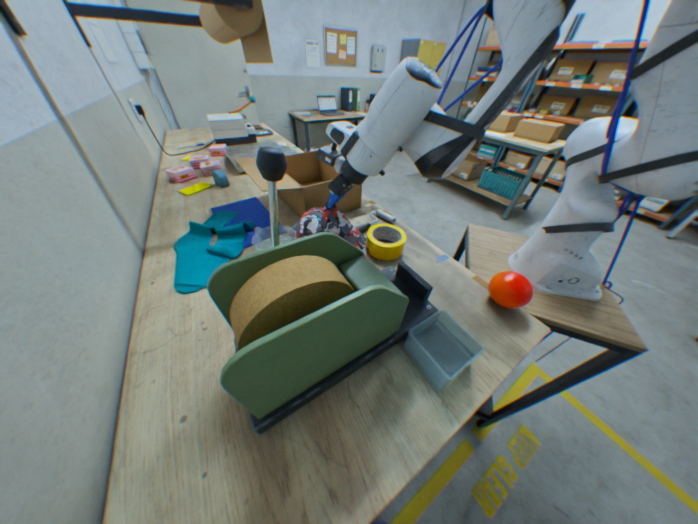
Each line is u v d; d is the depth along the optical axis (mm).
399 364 369
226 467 266
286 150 1114
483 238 743
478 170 2846
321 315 215
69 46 569
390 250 547
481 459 923
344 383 344
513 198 2330
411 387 343
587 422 1033
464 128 356
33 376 222
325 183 635
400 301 308
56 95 438
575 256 515
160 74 2280
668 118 327
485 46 3349
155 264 530
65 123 435
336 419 308
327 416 310
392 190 2988
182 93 2451
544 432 1000
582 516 803
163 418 300
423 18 3536
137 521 230
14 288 236
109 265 412
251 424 300
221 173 842
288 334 202
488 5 338
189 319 420
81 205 395
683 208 2280
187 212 719
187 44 2261
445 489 852
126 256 481
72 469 224
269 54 645
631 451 952
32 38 423
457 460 919
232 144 1253
